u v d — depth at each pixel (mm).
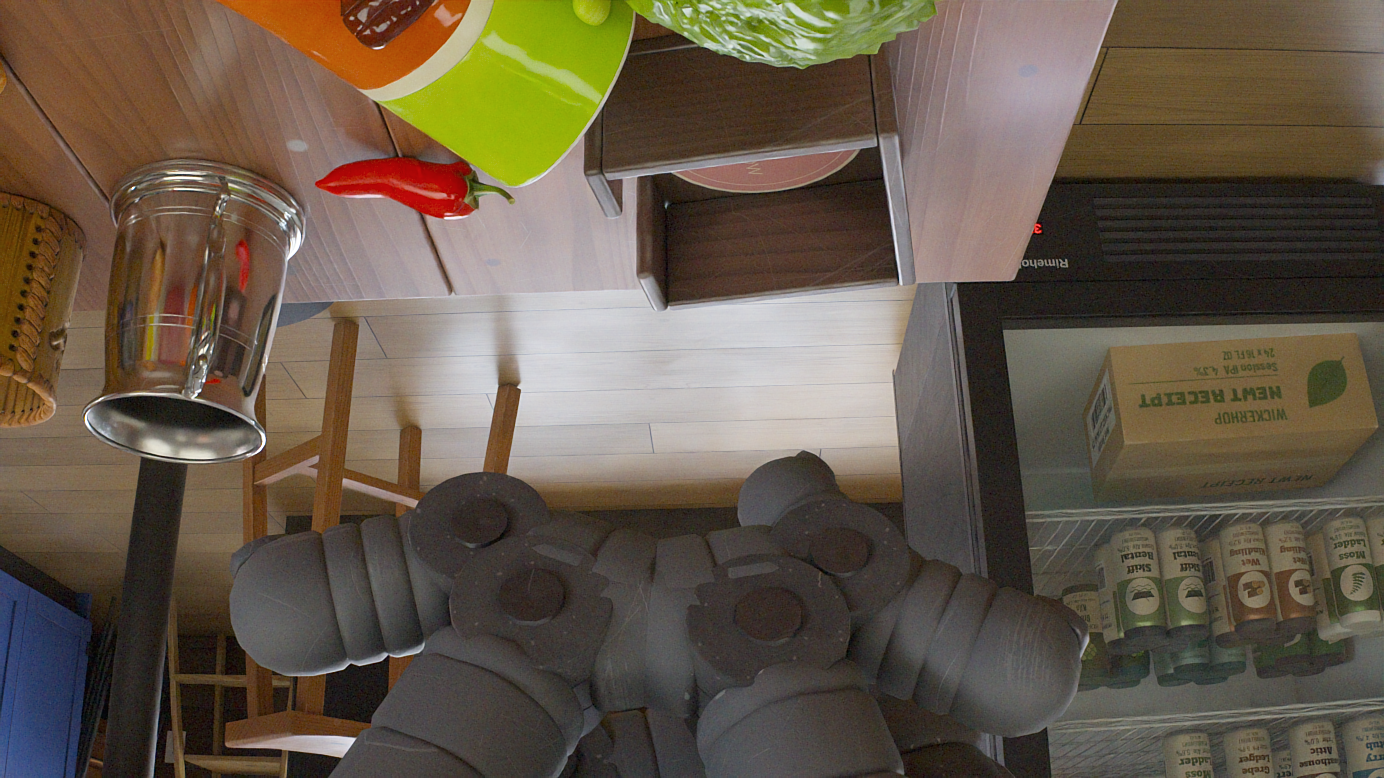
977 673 138
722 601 140
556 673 135
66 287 652
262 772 4240
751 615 138
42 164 611
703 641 136
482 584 140
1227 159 1942
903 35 543
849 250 616
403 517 149
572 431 2901
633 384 2678
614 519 3378
